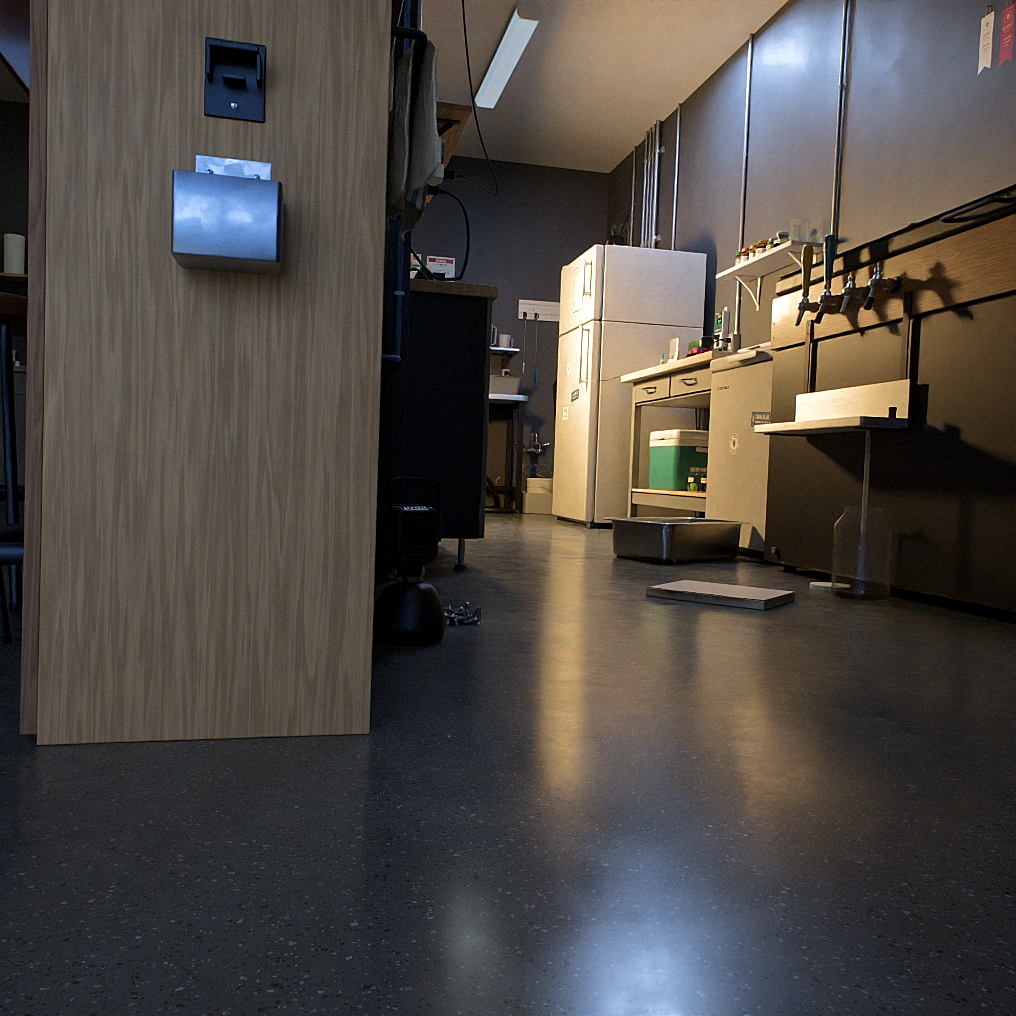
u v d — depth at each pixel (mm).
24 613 976
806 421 2679
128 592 998
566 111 6161
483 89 5724
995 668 1599
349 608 1052
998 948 628
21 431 6021
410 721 1124
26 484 971
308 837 765
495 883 693
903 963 602
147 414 994
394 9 1122
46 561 978
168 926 614
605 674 1428
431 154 1135
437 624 1615
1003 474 2143
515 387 6908
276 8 1007
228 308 1008
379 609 1616
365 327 1043
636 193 6743
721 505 3862
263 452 1023
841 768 1004
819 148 4328
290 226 1020
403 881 691
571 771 958
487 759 987
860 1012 545
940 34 3524
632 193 6769
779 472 3143
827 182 4251
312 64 1018
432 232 7081
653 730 1124
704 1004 546
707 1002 548
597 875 713
